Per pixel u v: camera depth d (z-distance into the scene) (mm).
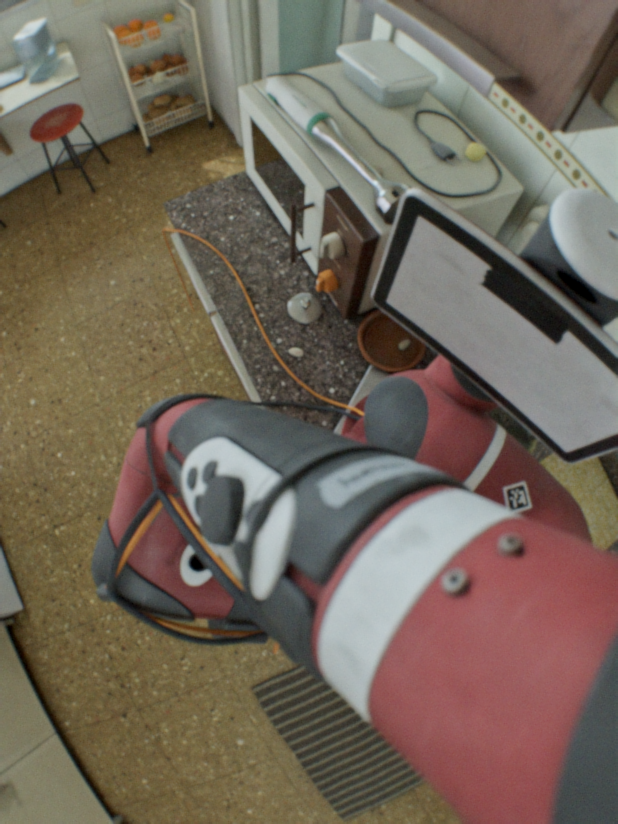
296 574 150
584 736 59
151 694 1461
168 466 275
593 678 67
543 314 272
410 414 435
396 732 100
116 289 1909
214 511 185
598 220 210
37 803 944
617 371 253
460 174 657
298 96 639
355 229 621
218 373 1801
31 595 1550
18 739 1088
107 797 1314
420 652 99
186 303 1886
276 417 238
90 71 1716
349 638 119
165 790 1340
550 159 606
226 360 1816
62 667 1474
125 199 2057
